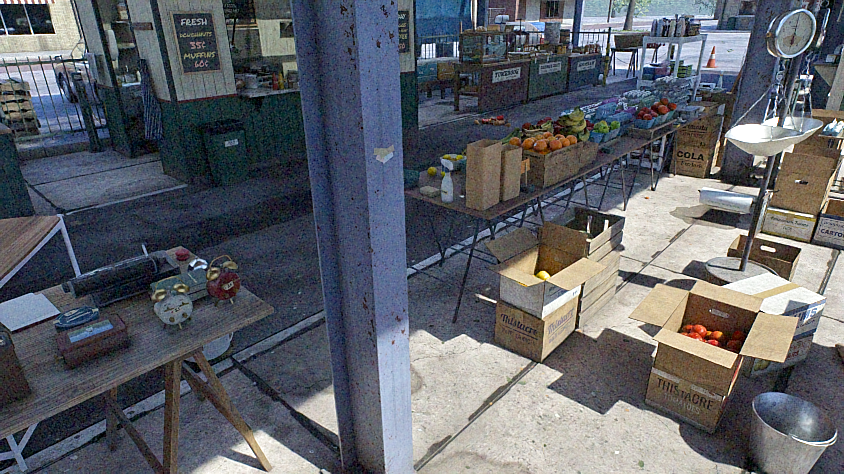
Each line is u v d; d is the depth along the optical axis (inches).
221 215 185.34
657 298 94.79
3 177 172.66
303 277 140.34
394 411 67.69
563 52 423.19
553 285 99.82
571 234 106.79
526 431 87.48
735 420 88.96
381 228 56.58
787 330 82.66
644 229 166.71
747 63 198.18
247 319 67.32
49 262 151.78
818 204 152.47
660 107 163.57
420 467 81.20
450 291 131.91
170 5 194.57
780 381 98.01
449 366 103.94
